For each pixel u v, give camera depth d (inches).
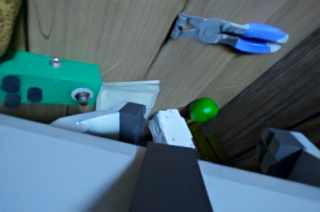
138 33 7.63
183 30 8.29
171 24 7.83
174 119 14.21
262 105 15.37
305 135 12.82
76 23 6.40
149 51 8.70
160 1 6.79
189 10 7.53
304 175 2.56
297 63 13.28
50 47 6.81
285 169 2.77
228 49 10.70
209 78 12.76
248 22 9.35
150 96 10.82
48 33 6.36
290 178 2.76
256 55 12.38
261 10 8.96
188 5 7.35
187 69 10.96
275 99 14.51
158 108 13.91
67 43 6.91
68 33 6.60
